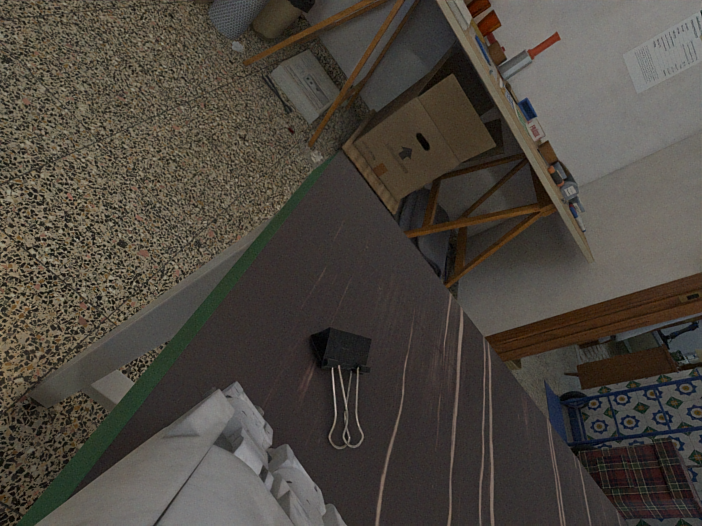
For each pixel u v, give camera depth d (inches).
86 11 44.03
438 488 9.02
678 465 86.32
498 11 73.33
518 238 87.56
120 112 42.12
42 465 26.31
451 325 13.08
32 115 34.97
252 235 13.37
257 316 7.01
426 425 9.66
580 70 75.07
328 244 9.56
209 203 46.51
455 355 12.41
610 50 72.07
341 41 83.78
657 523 91.49
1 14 36.48
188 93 51.25
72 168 35.80
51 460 26.76
